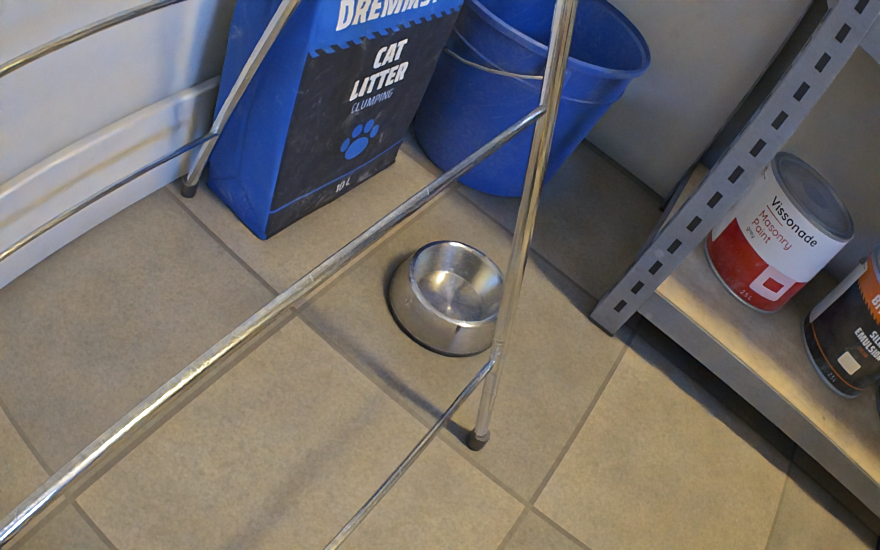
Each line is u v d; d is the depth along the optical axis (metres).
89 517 0.421
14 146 0.444
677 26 0.872
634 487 0.638
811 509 0.697
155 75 0.561
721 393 0.779
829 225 0.661
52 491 0.148
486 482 0.586
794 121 0.520
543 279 0.796
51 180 0.498
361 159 0.726
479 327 0.653
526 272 0.794
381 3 0.531
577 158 1.008
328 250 0.703
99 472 0.451
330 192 0.722
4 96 0.399
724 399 0.774
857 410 0.709
